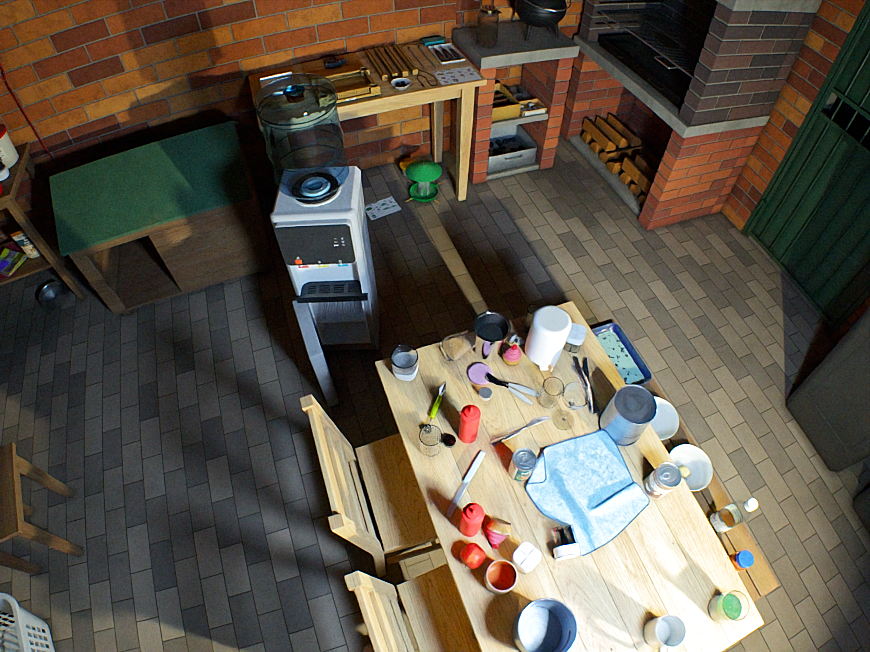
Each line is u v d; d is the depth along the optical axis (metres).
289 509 2.076
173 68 2.377
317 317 2.351
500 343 1.567
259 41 2.446
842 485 2.070
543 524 1.351
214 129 2.349
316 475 2.165
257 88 2.427
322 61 2.608
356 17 2.535
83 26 2.013
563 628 1.167
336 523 1.183
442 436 1.506
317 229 1.746
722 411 2.322
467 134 2.777
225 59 2.453
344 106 2.335
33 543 1.930
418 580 1.510
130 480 2.129
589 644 1.166
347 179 1.847
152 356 2.519
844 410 1.940
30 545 1.924
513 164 3.312
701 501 1.625
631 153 3.395
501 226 3.052
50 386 2.407
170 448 2.226
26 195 2.550
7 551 1.898
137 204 2.247
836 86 2.085
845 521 1.969
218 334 2.599
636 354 1.940
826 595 1.789
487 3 2.702
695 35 2.652
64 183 2.189
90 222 2.197
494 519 1.316
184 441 2.248
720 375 2.439
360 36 2.627
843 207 2.289
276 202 1.778
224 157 2.344
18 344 2.565
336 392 2.276
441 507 1.383
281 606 1.847
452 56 2.618
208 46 2.362
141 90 2.396
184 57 2.356
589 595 1.237
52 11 1.898
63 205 2.179
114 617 1.780
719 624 1.172
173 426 2.291
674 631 1.146
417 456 1.470
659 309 2.685
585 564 1.285
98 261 2.528
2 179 2.122
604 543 1.298
